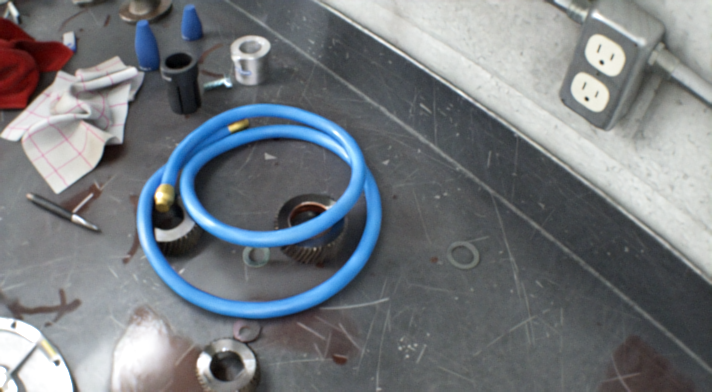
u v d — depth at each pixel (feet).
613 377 1.661
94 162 2.095
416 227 2.015
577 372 1.674
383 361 1.682
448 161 2.230
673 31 1.286
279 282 1.838
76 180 2.051
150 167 2.117
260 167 2.150
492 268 1.921
